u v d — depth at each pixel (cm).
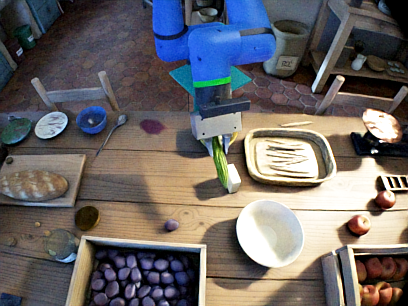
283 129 88.0
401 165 81.2
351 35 179.2
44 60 273.5
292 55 200.1
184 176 85.2
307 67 232.9
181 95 219.3
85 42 287.0
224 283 65.3
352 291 49.0
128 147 94.2
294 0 188.7
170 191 82.2
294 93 212.3
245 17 54.7
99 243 67.4
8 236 76.3
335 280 57.1
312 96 209.8
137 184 84.6
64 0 378.3
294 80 222.9
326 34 210.7
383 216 71.4
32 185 76.4
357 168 82.1
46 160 90.3
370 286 56.2
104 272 63.4
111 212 79.4
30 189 75.7
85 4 359.2
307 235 70.8
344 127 93.0
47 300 64.8
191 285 64.0
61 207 81.5
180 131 97.0
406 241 65.6
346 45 183.8
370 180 79.0
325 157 83.5
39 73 258.1
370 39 205.2
